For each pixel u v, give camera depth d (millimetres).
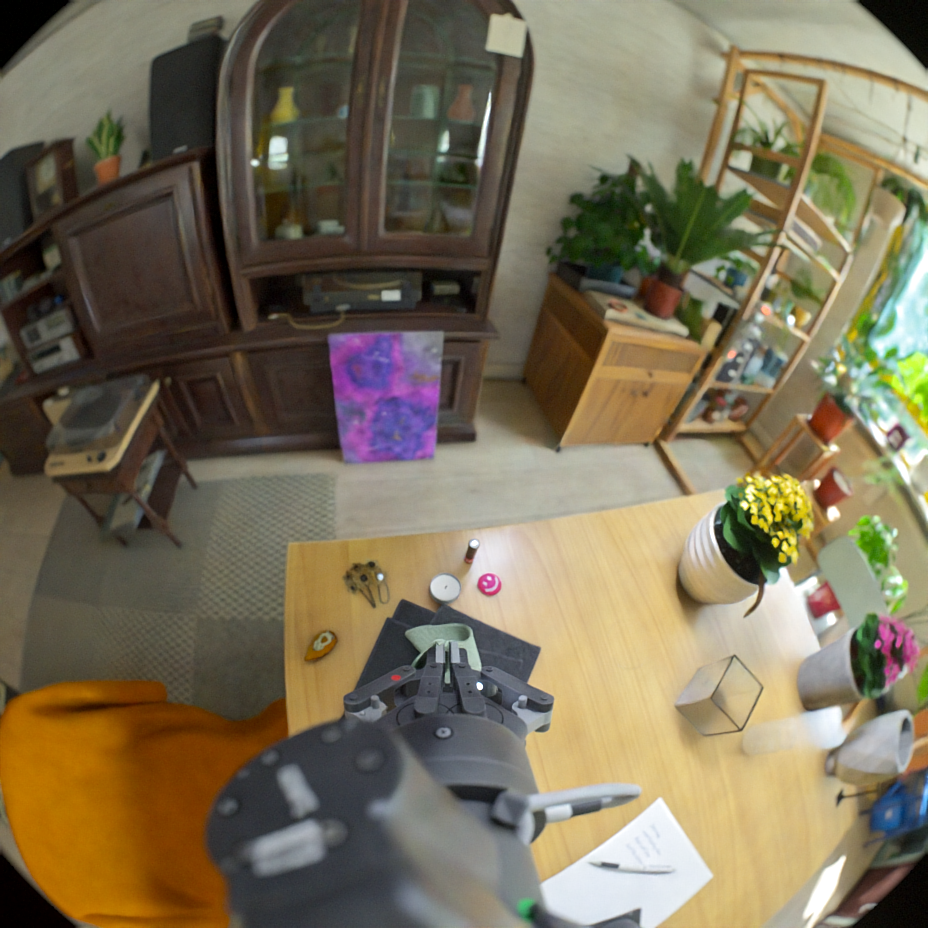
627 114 919
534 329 1836
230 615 960
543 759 293
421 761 98
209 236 792
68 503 1018
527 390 2018
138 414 794
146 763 285
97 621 757
